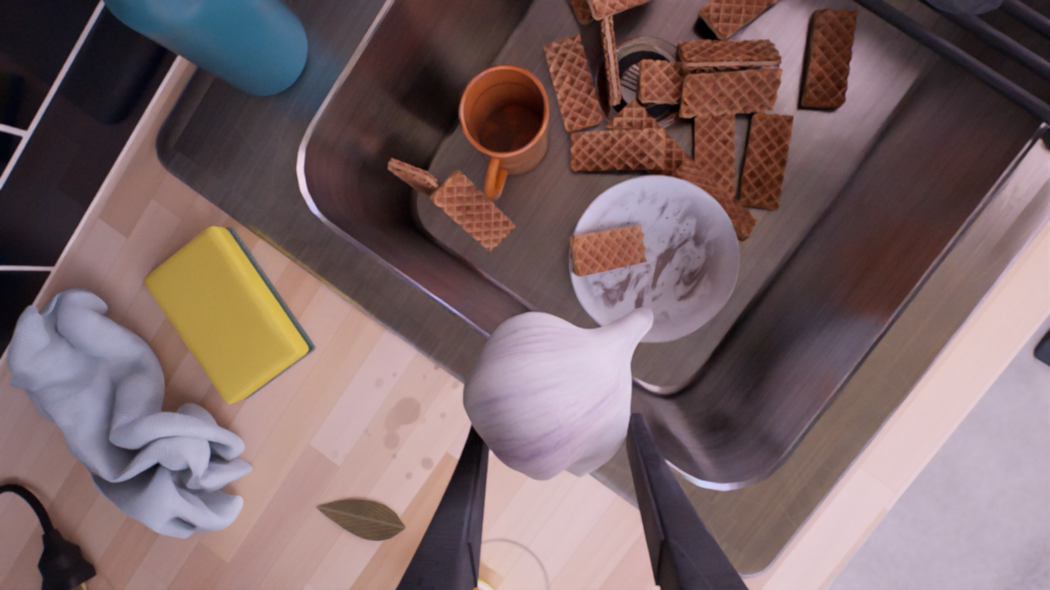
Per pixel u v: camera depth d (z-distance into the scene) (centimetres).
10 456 40.2
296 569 38.2
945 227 33.9
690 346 54.1
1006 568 119.7
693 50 50.2
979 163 34.9
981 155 35.2
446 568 12.9
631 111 52.7
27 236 35.2
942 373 33.1
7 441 40.1
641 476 15.9
